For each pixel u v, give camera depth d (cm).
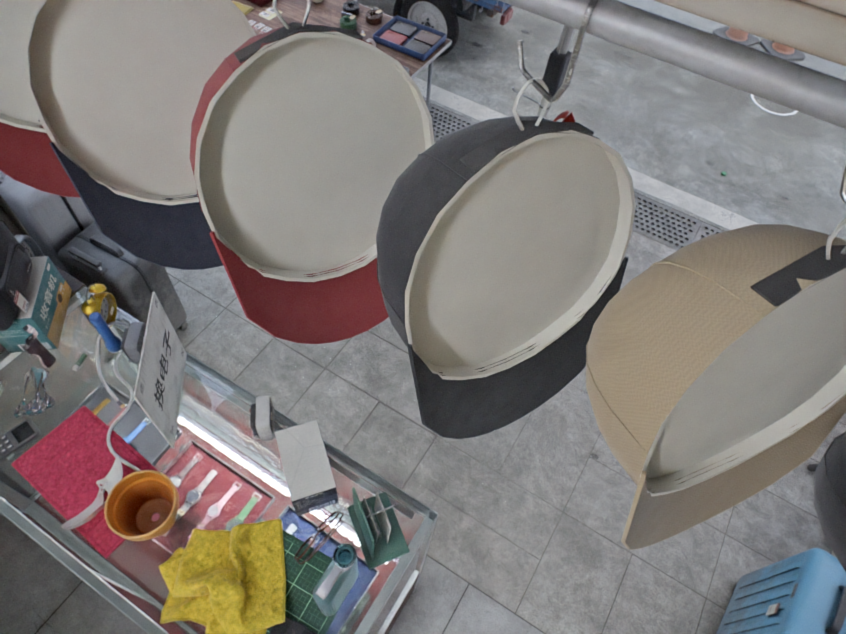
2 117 55.5
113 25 43.2
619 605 219.6
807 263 28.2
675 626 216.8
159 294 243.7
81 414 146.7
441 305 37.7
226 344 272.5
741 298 28.7
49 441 142.3
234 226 43.2
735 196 352.6
